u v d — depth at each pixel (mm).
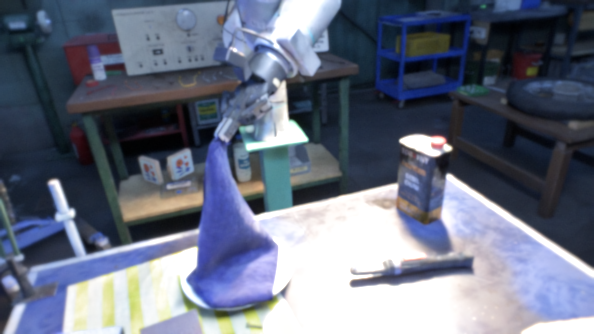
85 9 3062
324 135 3345
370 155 2949
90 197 2593
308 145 2543
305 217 1006
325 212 1022
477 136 3163
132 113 3500
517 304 720
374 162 2841
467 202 1030
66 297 794
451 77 4478
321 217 1002
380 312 719
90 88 1758
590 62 4234
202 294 727
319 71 1838
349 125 3525
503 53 4308
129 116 3501
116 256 903
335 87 4378
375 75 4474
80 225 2082
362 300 747
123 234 1910
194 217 2317
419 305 729
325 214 1013
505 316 697
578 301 719
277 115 1386
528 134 2763
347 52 4253
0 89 3098
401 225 954
